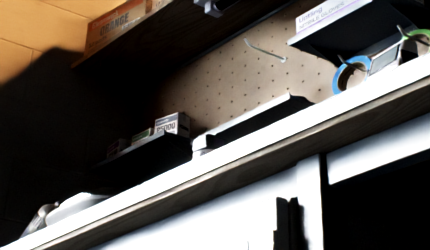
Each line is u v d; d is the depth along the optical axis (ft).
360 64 5.941
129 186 8.034
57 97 8.318
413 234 3.796
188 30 7.774
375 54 6.228
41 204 7.696
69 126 8.250
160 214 4.136
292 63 6.953
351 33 6.151
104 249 4.494
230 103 7.420
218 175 3.684
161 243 3.907
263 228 3.398
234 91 7.442
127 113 8.744
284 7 7.314
